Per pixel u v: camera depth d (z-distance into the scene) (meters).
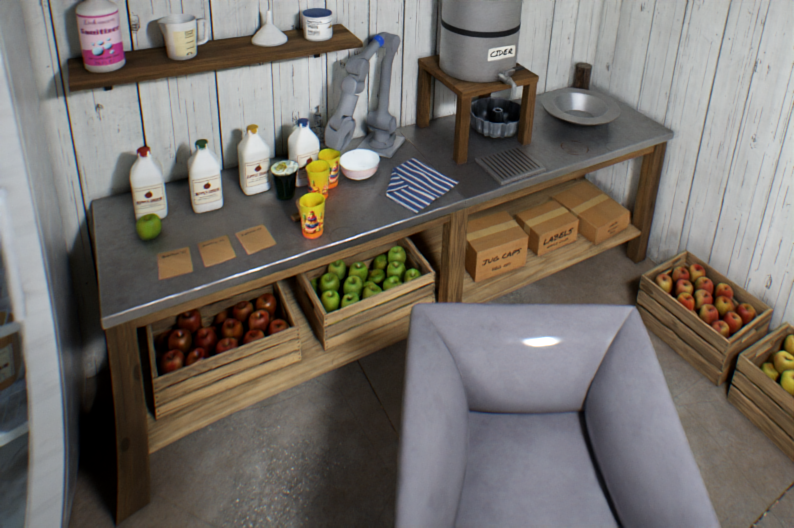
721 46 2.654
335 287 2.392
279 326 2.185
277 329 2.154
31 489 1.691
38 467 1.678
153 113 2.140
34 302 1.523
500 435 1.701
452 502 1.421
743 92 2.584
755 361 2.405
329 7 2.373
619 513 1.511
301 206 1.977
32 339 1.551
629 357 1.717
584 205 3.049
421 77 2.664
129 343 1.741
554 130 2.810
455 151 2.484
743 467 2.163
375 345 2.297
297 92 2.416
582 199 3.096
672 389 2.433
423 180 2.360
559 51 3.154
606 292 2.913
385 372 2.416
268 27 2.166
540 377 1.743
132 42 2.079
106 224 2.001
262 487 1.989
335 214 2.137
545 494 1.548
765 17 2.458
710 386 2.457
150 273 1.814
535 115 2.935
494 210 3.119
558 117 2.781
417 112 2.743
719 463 2.167
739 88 2.598
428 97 2.706
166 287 1.768
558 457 1.643
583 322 1.823
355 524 1.908
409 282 2.385
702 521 1.327
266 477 2.015
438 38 2.703
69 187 2.061
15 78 1.476
